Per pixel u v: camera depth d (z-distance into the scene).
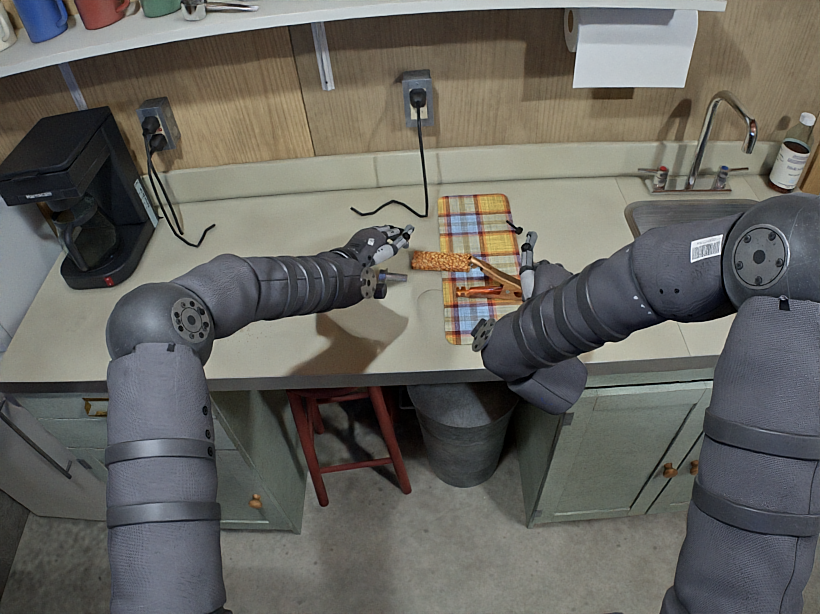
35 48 0.867
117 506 0.396
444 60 1.095
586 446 1.201
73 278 1.124
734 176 1.260
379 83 1.134
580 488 1.374
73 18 0.966
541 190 1.262
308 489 1.762
